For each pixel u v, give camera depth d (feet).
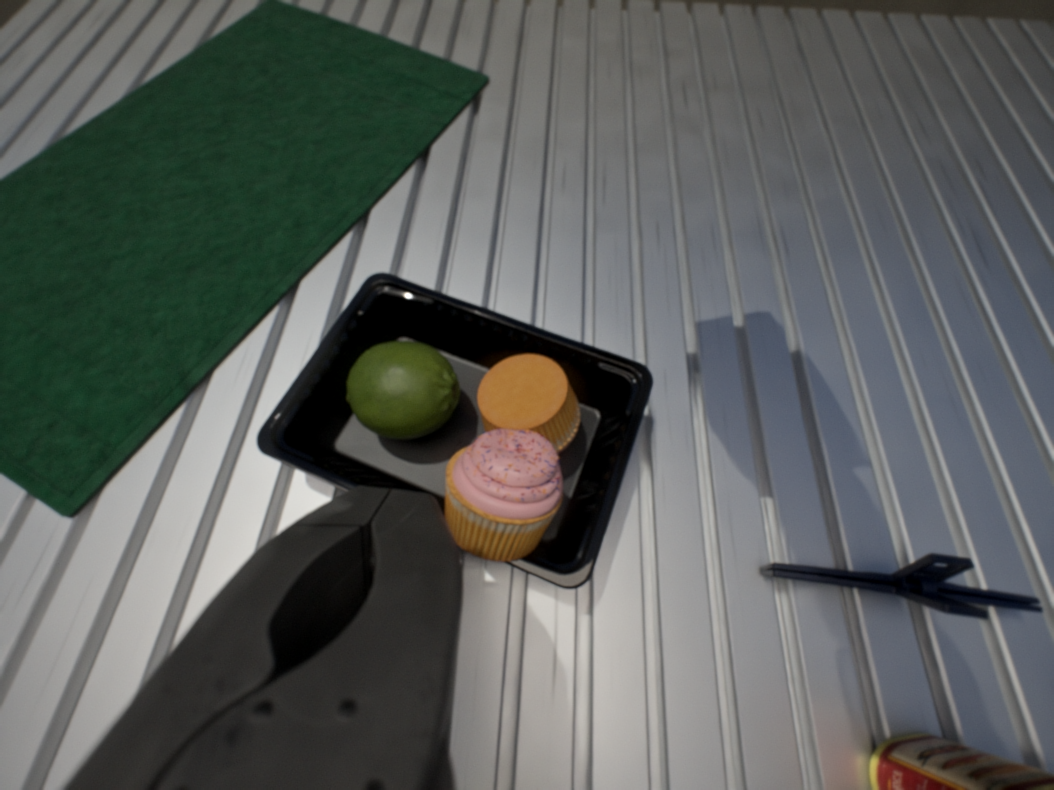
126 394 1.042
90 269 1.194
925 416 1.064
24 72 1.574
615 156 1.428
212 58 1.598
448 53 1.698
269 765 0.279
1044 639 0.864
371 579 0.535
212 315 1.137
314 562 0.427
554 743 0.785
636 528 0.942
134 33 1.689
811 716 0.808
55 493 0.943
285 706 0.308
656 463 1.002
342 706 0.310
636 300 1.239
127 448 0.987
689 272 1.237
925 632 0.879
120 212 1.281
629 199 1.403
